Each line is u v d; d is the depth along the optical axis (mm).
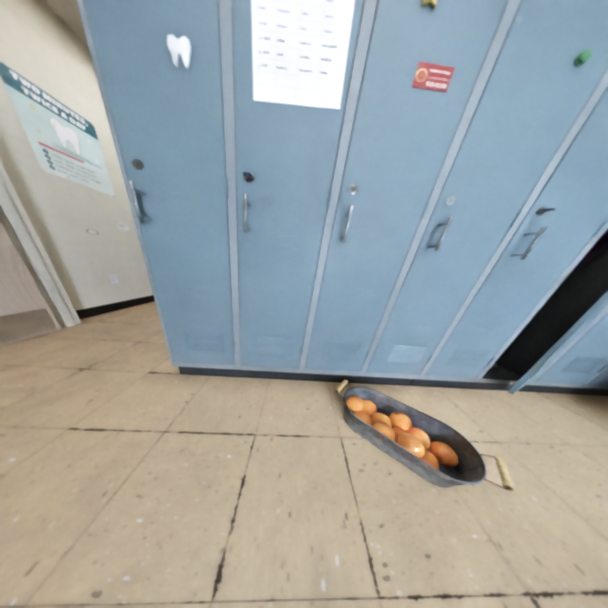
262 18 355
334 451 547
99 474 441
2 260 891
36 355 882
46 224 1124
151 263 571
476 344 750
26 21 951
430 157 461
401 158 461
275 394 763
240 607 288
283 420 639
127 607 280
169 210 505
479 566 351
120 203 1552
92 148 1305
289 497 429
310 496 435
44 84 1041
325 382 872
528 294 648
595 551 385
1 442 491
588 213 529
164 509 390
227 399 712
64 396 658
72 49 1136
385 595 310
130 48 370
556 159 468
